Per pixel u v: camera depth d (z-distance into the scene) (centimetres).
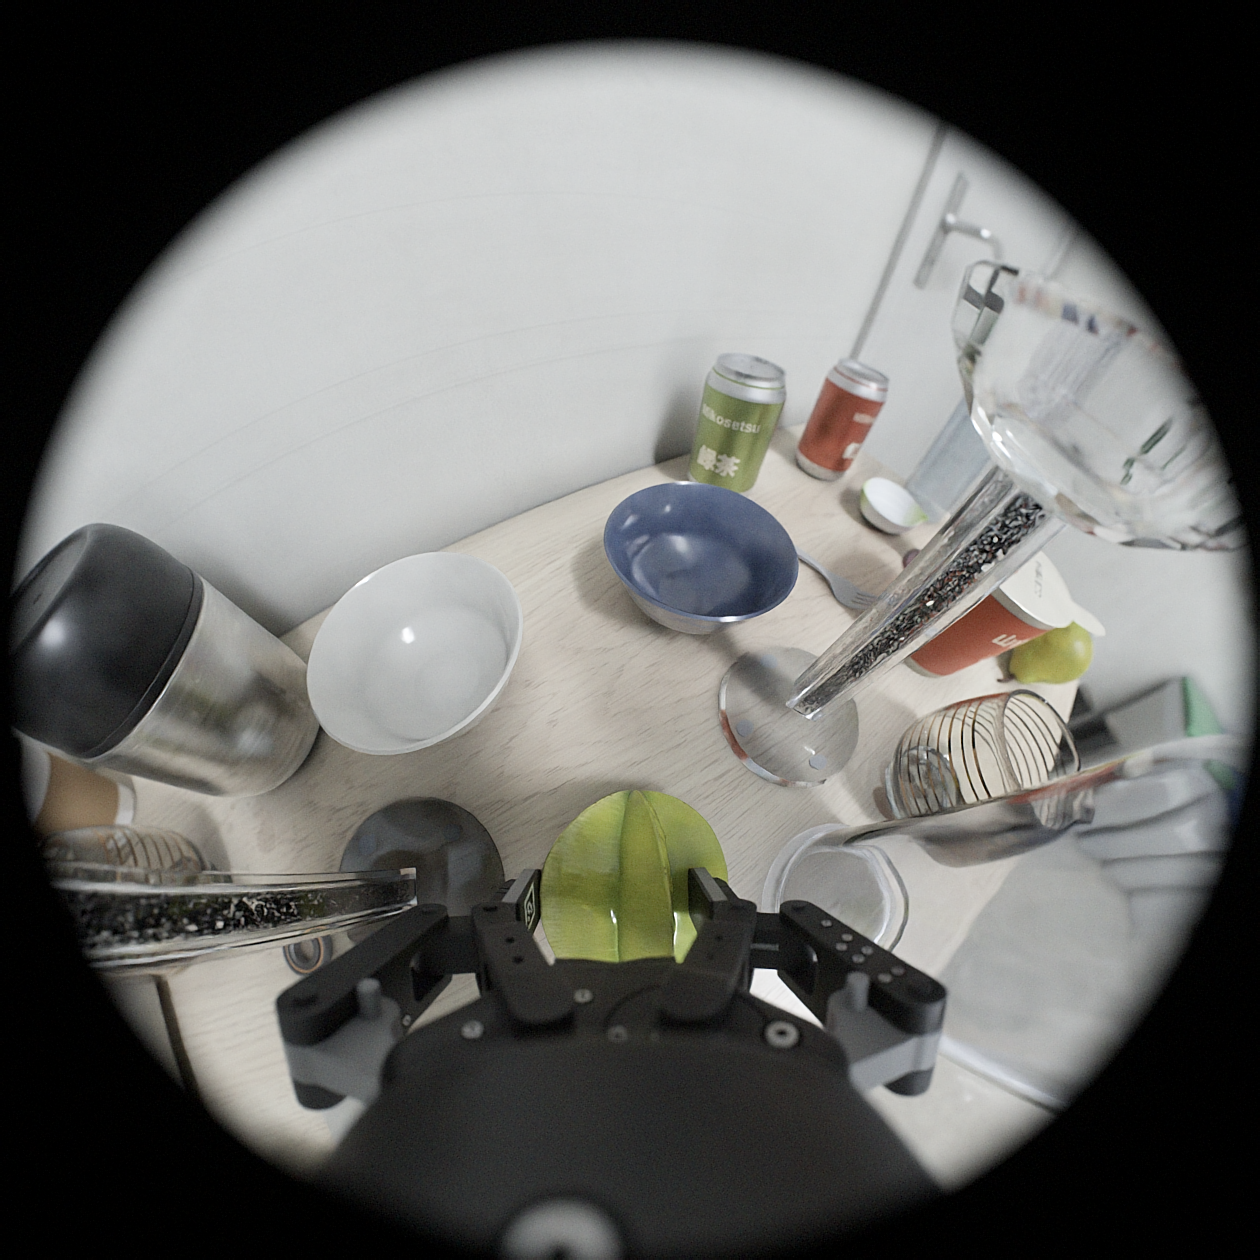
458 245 12.6
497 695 16.0
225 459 13.1
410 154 7.9
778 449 38.7
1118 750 64.3
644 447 32.8
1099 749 67.2
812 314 28.7
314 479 17.6
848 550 30.6
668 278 19.9
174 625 9.4
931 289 32.8
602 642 24.2
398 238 10.8
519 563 27.2
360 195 8.3
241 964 12.2
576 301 18.5
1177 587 50.5
